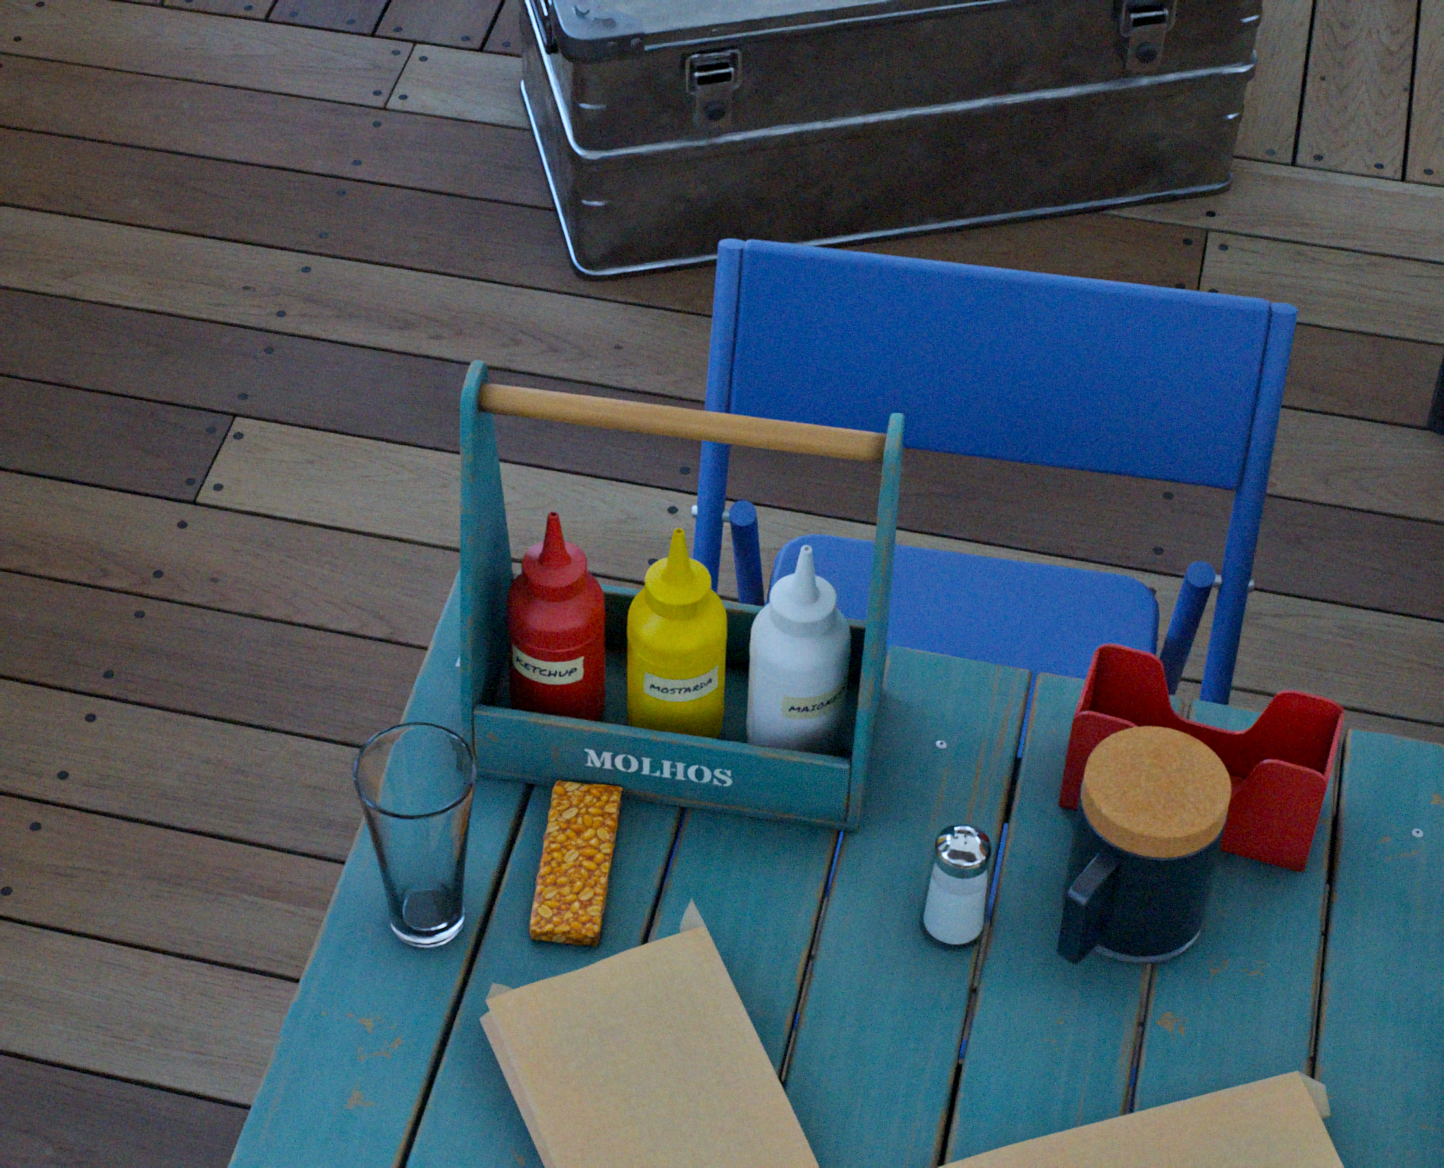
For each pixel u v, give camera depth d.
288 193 3.459
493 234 3.394
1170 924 1.729
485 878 1.817
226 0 3.737
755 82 3.169
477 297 3.317
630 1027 1.692
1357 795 1.841
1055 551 3.010
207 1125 2.557
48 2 3.747
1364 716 2.841
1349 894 1.787
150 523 3.080
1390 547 2.999
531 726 1.826
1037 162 3.323
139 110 3.581
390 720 2.877
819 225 3.333
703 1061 1.678
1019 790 1.853
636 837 1.836
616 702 1.905
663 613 1.787
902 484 3.085
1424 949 1.757
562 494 3.091
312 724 2.877
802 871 1.813
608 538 3.043
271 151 3.516
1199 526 3.028
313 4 3.725
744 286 2.160
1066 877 1.771
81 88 3.616
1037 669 2.284
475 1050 1.728
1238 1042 1.715
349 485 3.110
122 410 3.204
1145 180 3.372
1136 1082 1.701
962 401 2.160
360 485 3.110
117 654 2.951
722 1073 1.673
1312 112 3.504
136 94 3.604
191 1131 2.553
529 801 1.861
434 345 3.263
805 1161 1.640
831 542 2.388
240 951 2.687
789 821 1.838
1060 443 2.158
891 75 3.195
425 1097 1.716
